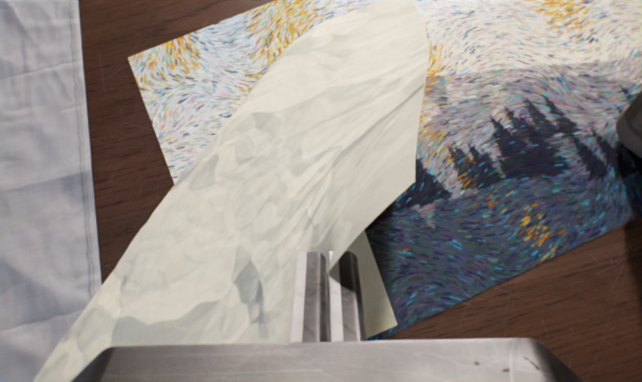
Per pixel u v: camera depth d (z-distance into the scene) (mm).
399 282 394
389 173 172
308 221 241
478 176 423
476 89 454
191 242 326
